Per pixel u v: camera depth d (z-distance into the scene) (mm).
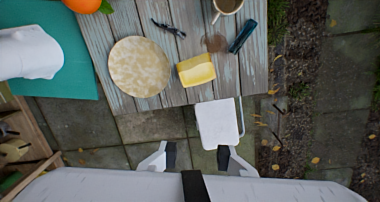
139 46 559
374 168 1627
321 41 1216
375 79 1312
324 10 1147
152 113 1437
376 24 1173
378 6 1134
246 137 1513
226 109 1046
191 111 1426
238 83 607
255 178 111
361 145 1532
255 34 548
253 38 552
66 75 638
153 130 1497
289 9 1147
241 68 588
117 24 541
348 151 1557
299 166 1626
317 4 1135
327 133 1490
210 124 1085
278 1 1129
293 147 1549
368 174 1654
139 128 1491
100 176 104
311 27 1186
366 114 1421
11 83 651
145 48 561
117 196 93
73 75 638
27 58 496
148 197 93
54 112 1442
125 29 546
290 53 1251
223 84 609
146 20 536
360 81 1319
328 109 1406
